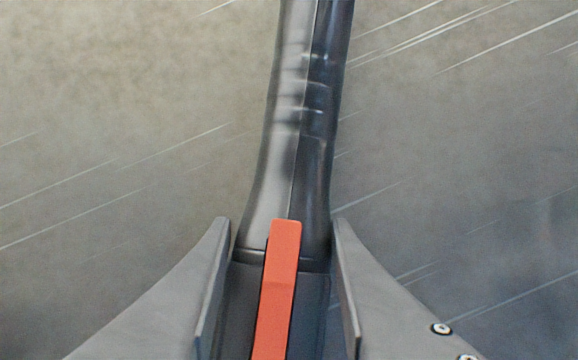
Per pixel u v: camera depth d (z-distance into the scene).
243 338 0.173
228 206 0.211
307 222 0.180
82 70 0.214
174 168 0.211
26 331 0.206
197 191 0.211
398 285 0.150
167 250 0.209
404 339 0.126
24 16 0.215
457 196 0.212
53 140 0.212
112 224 0.209
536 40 0.217
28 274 0.208
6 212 0.209
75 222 0.209
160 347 0.121
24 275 0.208
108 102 0.213
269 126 0.188
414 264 0.210
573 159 0.213
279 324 0.170
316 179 0.184
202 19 0.216
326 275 0.182
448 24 0.217
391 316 0.135
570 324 0.209
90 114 0.213
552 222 0.212
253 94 0.214
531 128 0.214
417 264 0.210
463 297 0.209
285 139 0.183
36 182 0.210
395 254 0.210
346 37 0.193
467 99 0.215
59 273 0.208
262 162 0.188
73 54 0.214
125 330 0.128
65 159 0.211
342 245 0.174
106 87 0.213
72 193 0.210
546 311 0.209
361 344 0.128
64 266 0.208
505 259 0.210
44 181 0.210
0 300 0.207
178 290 0.145
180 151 0.212
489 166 0.213
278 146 0.184
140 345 0.122
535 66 0.216
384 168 0.212
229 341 0.176
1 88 0.213
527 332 0.208
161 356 0.119
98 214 0.210
